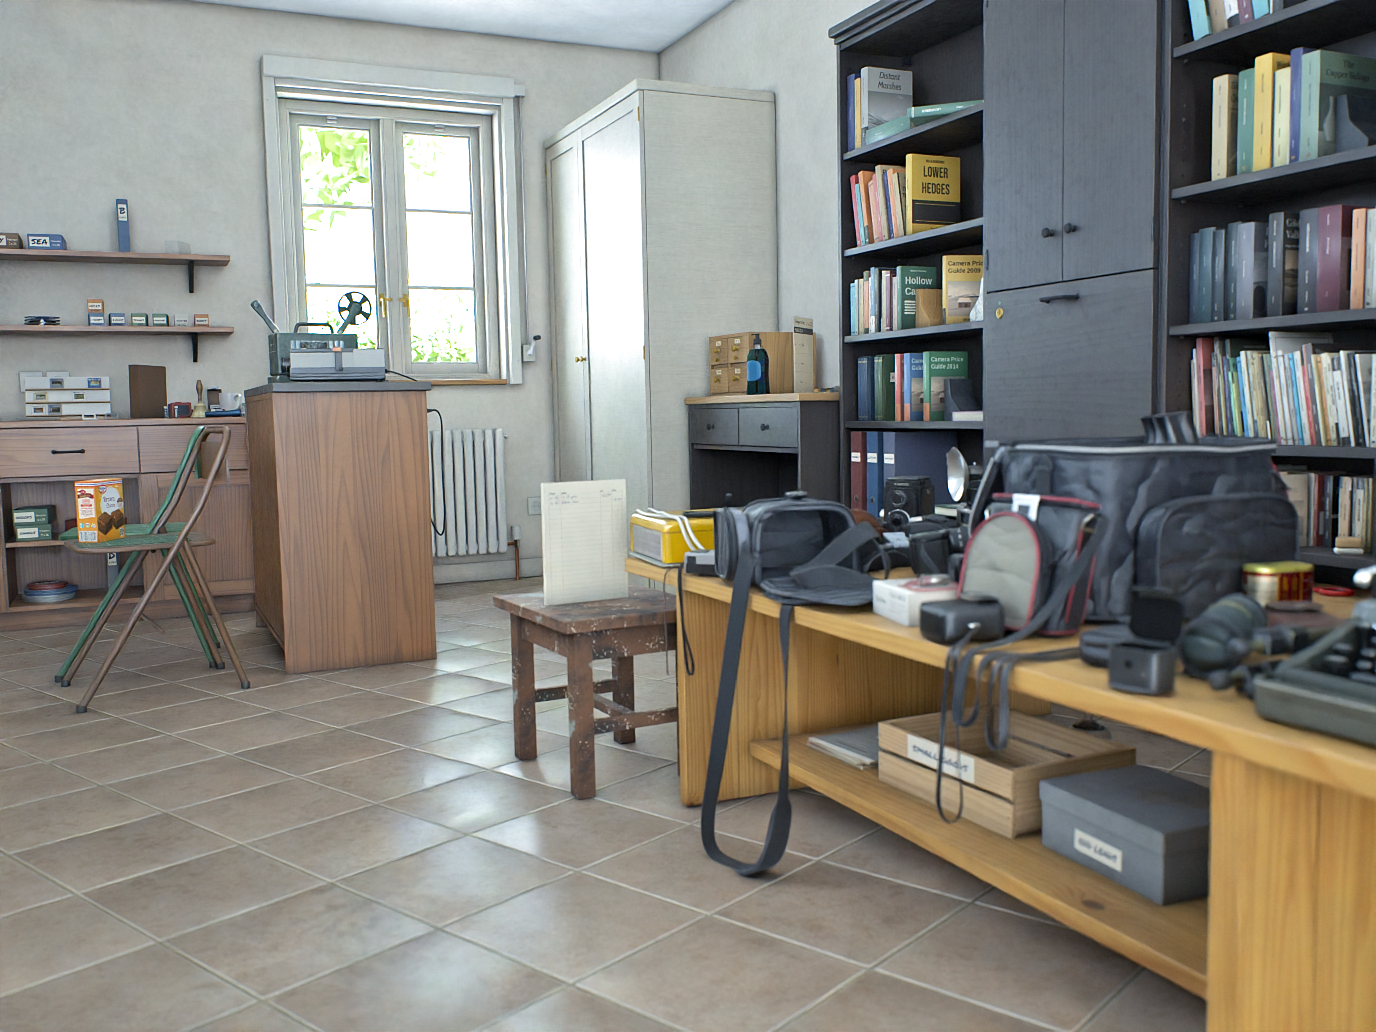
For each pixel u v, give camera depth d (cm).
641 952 183.7
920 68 413.4
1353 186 271.3
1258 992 125.3
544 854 225.2
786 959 180.4
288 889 211.0
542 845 229.9
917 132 373.1
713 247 503.3
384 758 290.4
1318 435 254.8
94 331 500.2
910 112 361.5
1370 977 132.6
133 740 311.2
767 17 512.7
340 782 272.0
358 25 553.8
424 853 227.0
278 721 327.7
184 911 202.4
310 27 545.3
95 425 481.0
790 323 509.4
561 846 229.2
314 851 229.2
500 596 285.6
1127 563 178.0
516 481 600.4
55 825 246.9
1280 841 125.0
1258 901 124.3
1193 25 277.2
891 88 403.7
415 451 399.4
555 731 311.8
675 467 503.4
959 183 388.0
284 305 544.6
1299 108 254.9
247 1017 166.2
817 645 259.5
